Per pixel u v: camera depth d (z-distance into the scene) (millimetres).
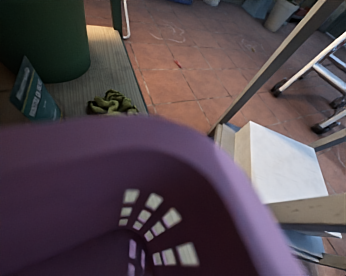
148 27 1205
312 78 1637
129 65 428
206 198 83
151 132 79
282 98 1226
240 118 945
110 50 439
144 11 1330
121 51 451
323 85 1624
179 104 856
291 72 1558
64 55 291
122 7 1254
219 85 1067
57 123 68
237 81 1164
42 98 226
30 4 206
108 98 325
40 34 241
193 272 110
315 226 177
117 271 202
